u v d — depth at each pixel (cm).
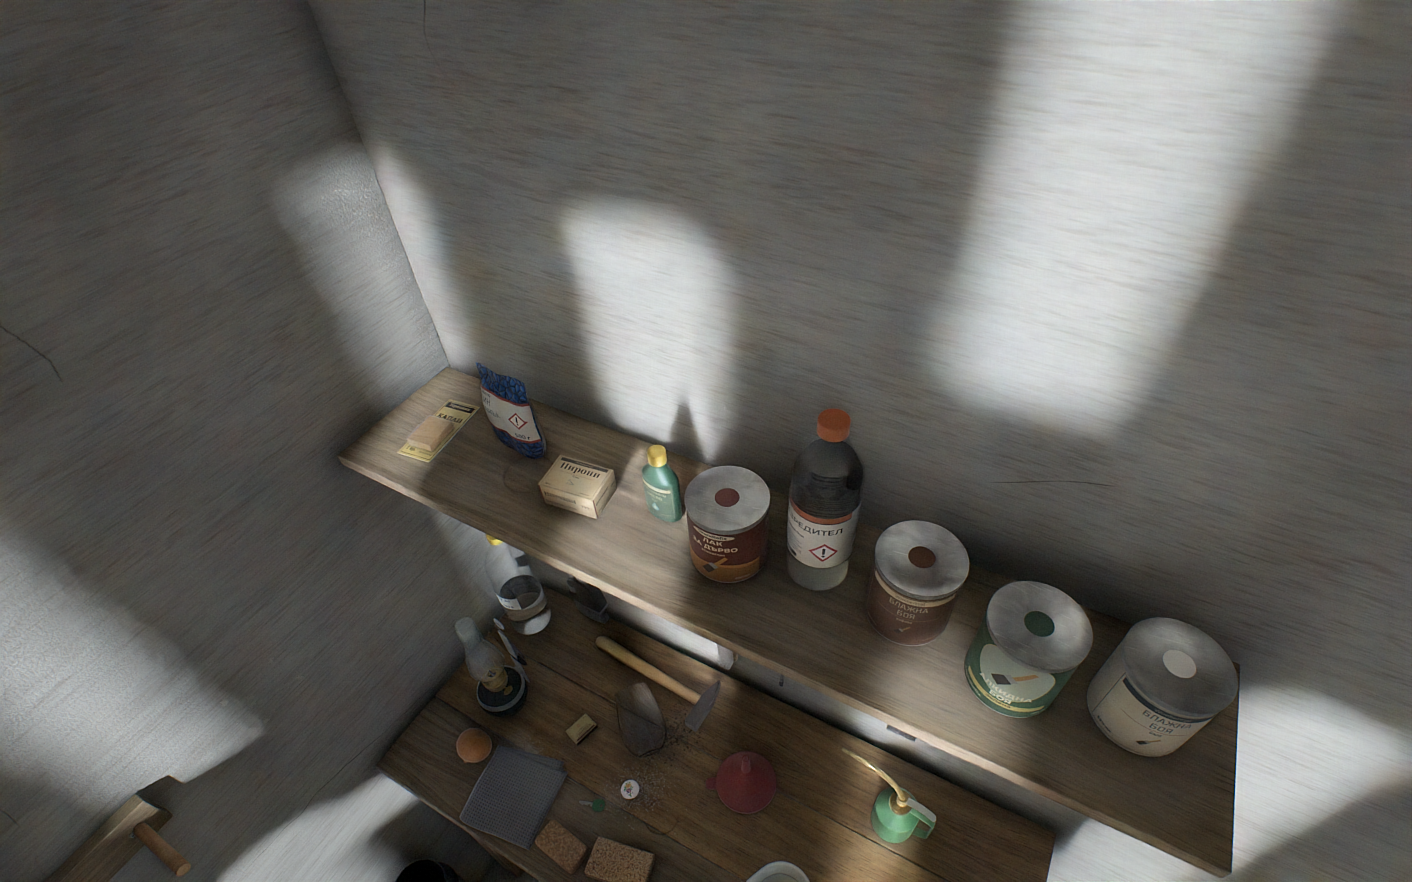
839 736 139.2
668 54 65.2
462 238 97.9
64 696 83.6
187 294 81.5
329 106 89.0
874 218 66.2
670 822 128.9
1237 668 77.6
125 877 98.6
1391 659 70.1
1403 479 58.2
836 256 70.9
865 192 64.9
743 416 94.1
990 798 132.3
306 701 118.5
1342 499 61.8
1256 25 44.3
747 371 88.1
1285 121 46.7
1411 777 78.9
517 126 79.7
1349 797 85.9
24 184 65.5
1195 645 68.1
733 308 82.3
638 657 150.7
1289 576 69.6
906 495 88.9
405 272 108.0
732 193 71.9
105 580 83.6
